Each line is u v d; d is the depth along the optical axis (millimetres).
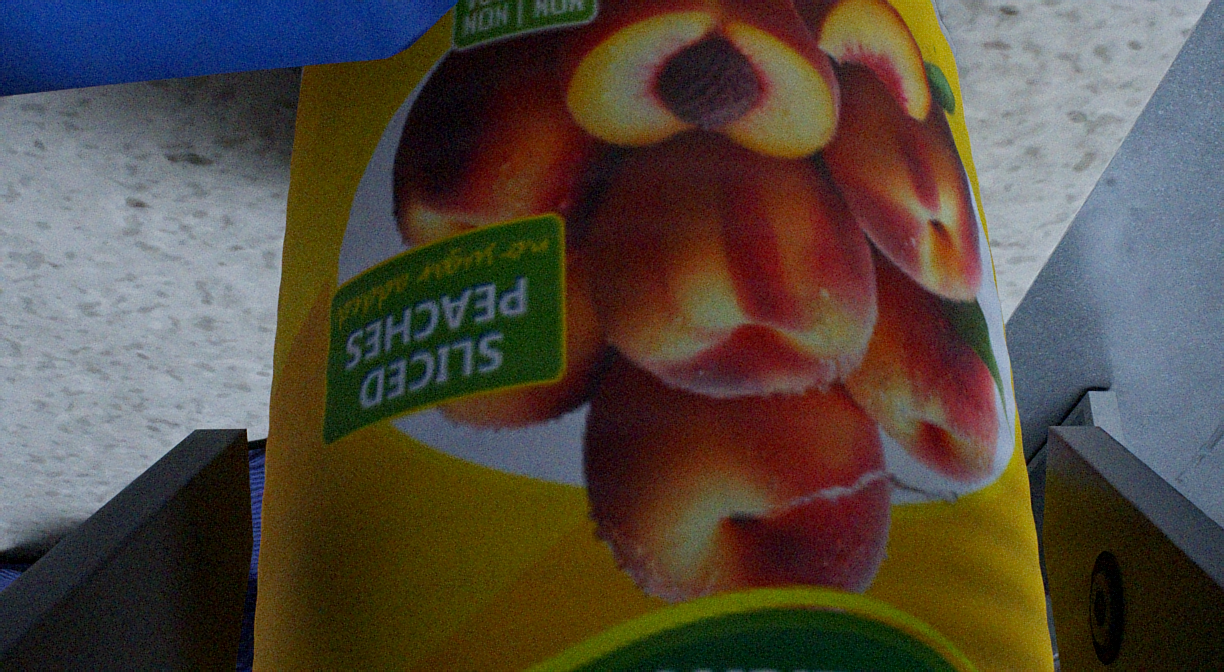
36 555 306
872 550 122
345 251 144
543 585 118
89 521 105
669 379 125
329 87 159
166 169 195
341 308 141
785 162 138
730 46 143
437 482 126
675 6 144
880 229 139
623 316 128
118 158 192
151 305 223
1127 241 1914
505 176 137
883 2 156
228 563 126
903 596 121
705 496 121
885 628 119
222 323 228
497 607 118
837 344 130
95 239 208
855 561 121
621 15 143
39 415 252
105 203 201
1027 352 2155
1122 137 195
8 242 208
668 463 122
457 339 131
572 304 129
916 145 149
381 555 125
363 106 151
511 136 139
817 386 128
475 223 136
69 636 89
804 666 115
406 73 149
